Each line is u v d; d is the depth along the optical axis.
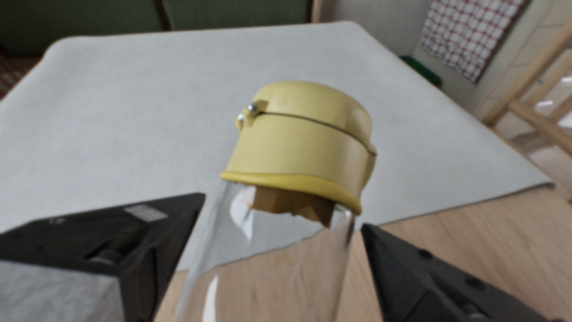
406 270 0.081
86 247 0.055
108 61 0.553
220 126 0.404
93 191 0.308
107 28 0.984
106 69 0.528
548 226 0.292
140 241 0.065
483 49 1.030
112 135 0.382
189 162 0.346
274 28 0.685
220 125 0.405
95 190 0.309
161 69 0.535
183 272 0.246
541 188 0.332
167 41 0.619
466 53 1.104
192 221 0.099
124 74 0.515
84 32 0.975
